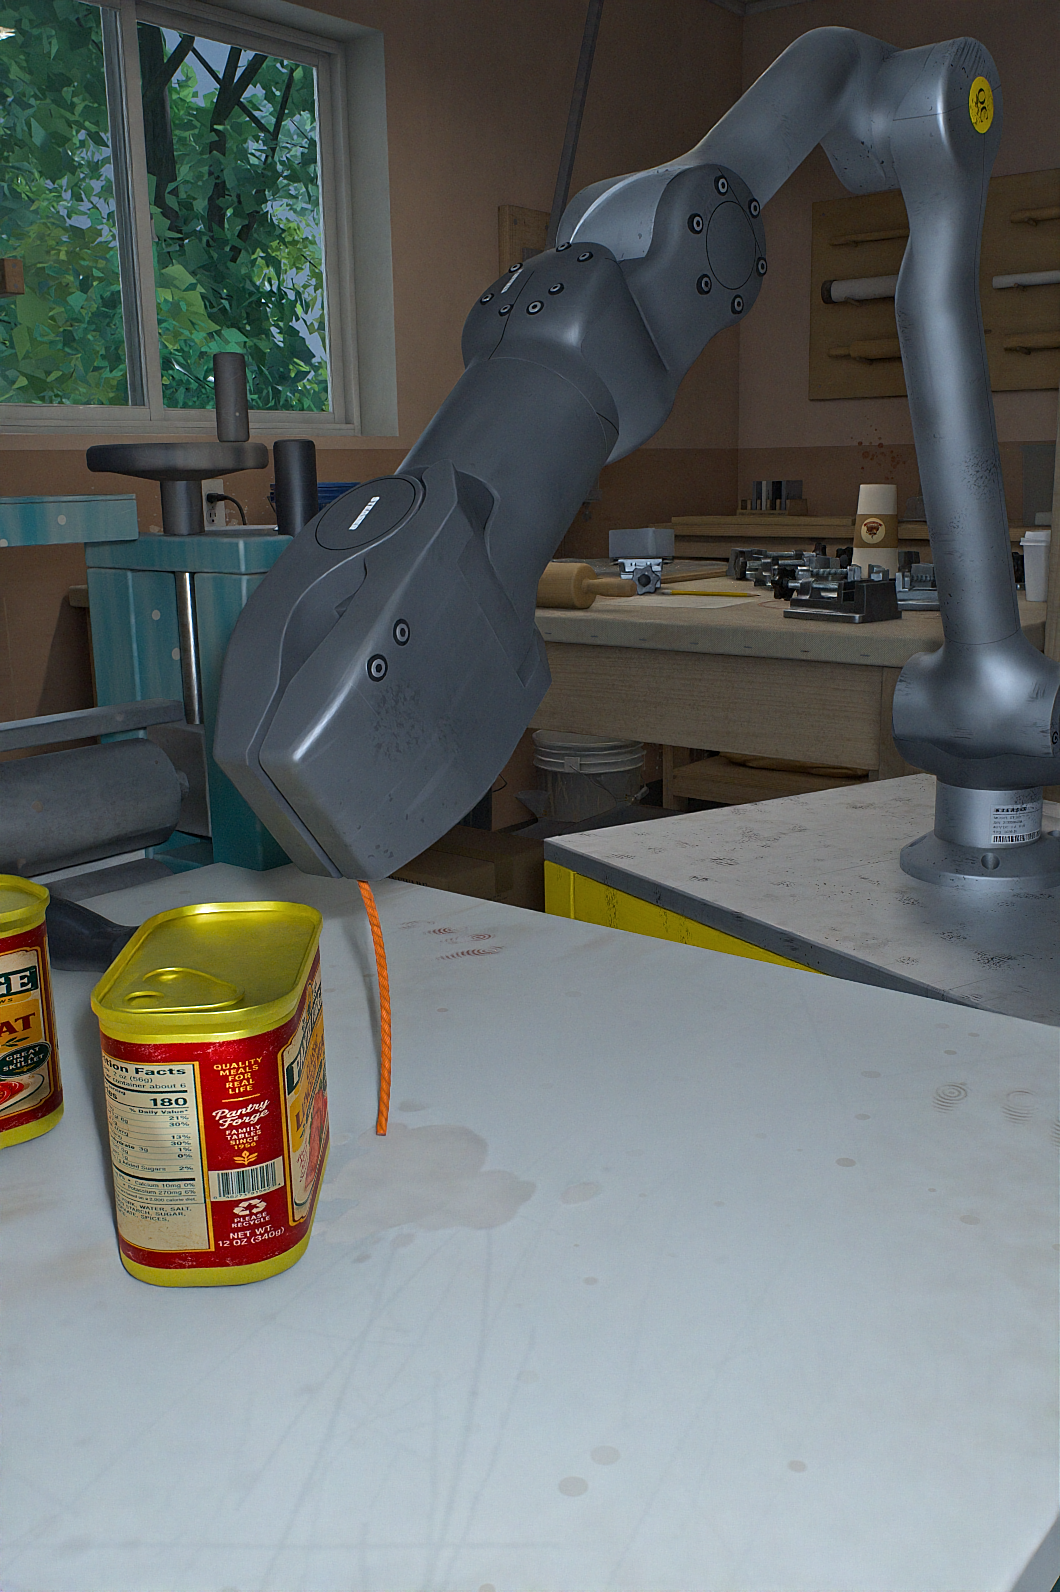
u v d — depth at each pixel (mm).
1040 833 908
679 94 4196
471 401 524
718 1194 453
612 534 2411
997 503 824
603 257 554
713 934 872
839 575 2203
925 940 790
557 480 520
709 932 875
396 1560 303
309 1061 432
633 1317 388
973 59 709
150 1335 384
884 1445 335
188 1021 382
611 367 559
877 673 1816
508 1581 296
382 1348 377
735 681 1949
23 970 483
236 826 839
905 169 729
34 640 2786
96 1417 351
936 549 847
